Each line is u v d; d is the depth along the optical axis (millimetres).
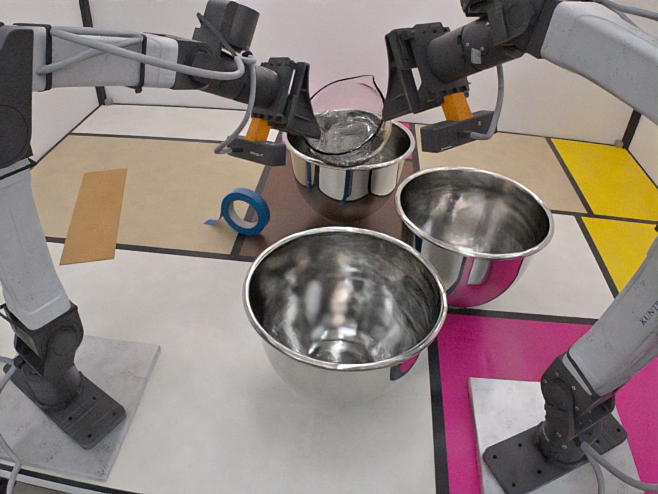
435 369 709
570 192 1116
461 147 1265
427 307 613
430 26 593
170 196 1034
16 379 629
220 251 899
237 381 680
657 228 378
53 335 543
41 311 521
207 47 575
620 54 376
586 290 852
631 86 376
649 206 1088
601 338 469
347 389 536
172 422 623
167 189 1055
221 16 596
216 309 785
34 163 448
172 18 1249
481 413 636
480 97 1304
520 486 545
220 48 603
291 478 572
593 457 491
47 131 1167
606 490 547
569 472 568
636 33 371
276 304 669
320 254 682
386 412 650
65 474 552
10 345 702
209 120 1333
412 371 705
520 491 540
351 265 696
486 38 506
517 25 449
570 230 995
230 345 729
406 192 778
